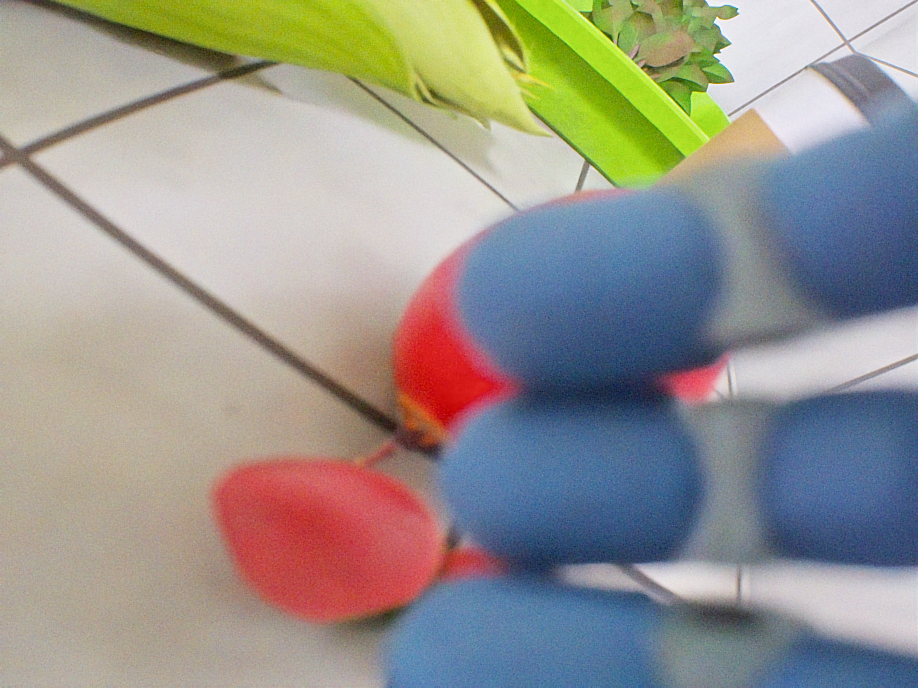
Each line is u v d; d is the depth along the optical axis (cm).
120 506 5.9
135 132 8.8
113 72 9.0
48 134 7.5
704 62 30.5
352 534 5.3
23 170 7.0
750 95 43.3
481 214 15.0
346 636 6.8
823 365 19.3
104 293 7.1
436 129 16.1
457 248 8.3
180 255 8.3
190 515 6.4
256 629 6.1
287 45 10.2
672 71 28.9
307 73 13.3
